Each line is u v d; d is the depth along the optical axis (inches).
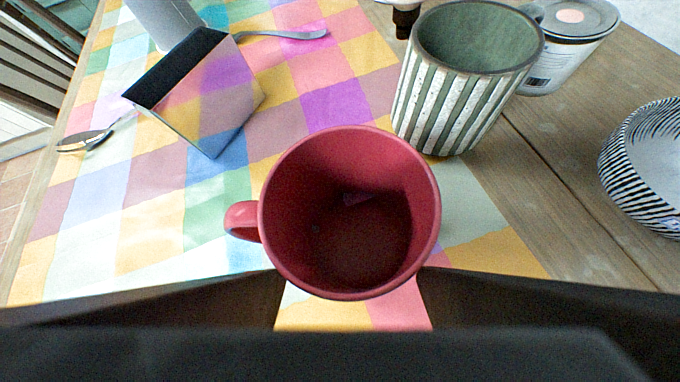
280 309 6.75
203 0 15.55
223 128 9.33
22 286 8.44
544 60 7.37
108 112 12.23
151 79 7.96
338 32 12.01
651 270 5.82
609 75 8.43
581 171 7.13
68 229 9.21
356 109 9.54
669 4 8.50
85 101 13.04
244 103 9.74
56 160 11.30
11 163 58.50
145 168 10.05
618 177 5.67
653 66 8.30
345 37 11.74
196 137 8.46
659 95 7.79
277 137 9.55
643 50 8.66
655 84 7.99
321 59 11.29
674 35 8.63
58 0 51.89
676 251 5.90
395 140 4.20
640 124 6.57
